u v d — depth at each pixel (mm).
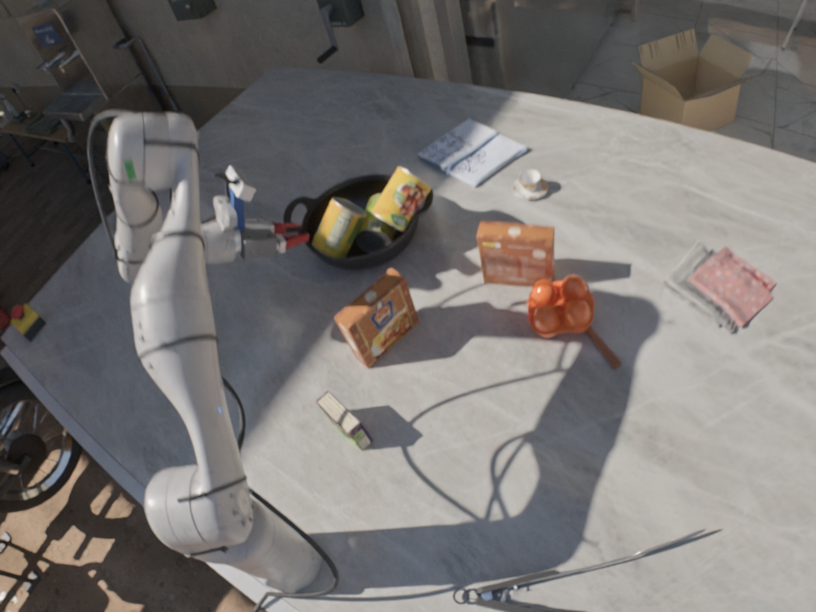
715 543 659
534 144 1250
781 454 706
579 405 839
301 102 1605
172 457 931
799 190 1004
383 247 1025
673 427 780
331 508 820
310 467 870
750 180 1049
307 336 1038
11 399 1649
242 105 1688
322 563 767
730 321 853
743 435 742
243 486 558
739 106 2587
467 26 1866
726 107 2409
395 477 831
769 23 3115
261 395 976
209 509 507
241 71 2363
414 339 983
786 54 2844
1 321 1535
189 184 583
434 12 1734
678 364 841
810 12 3147
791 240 933
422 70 1858
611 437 795
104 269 1320
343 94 1578
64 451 1932
